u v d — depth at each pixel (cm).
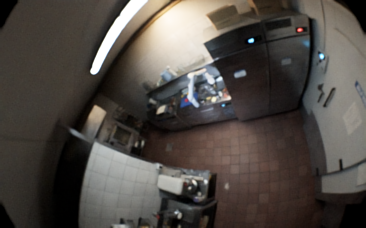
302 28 38.1
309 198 54.5
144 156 376.9
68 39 21.1
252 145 186.7
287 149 133.7
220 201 163.3
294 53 67.7
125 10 39.9
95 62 76.9
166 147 333.5
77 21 17.8
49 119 40.2
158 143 366.7
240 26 74.3
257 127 197.2
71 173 148.0
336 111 31.2
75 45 30.0
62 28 12.9
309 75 80.4
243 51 94.6
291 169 111.1
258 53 90.0
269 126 179.7
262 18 62.7
